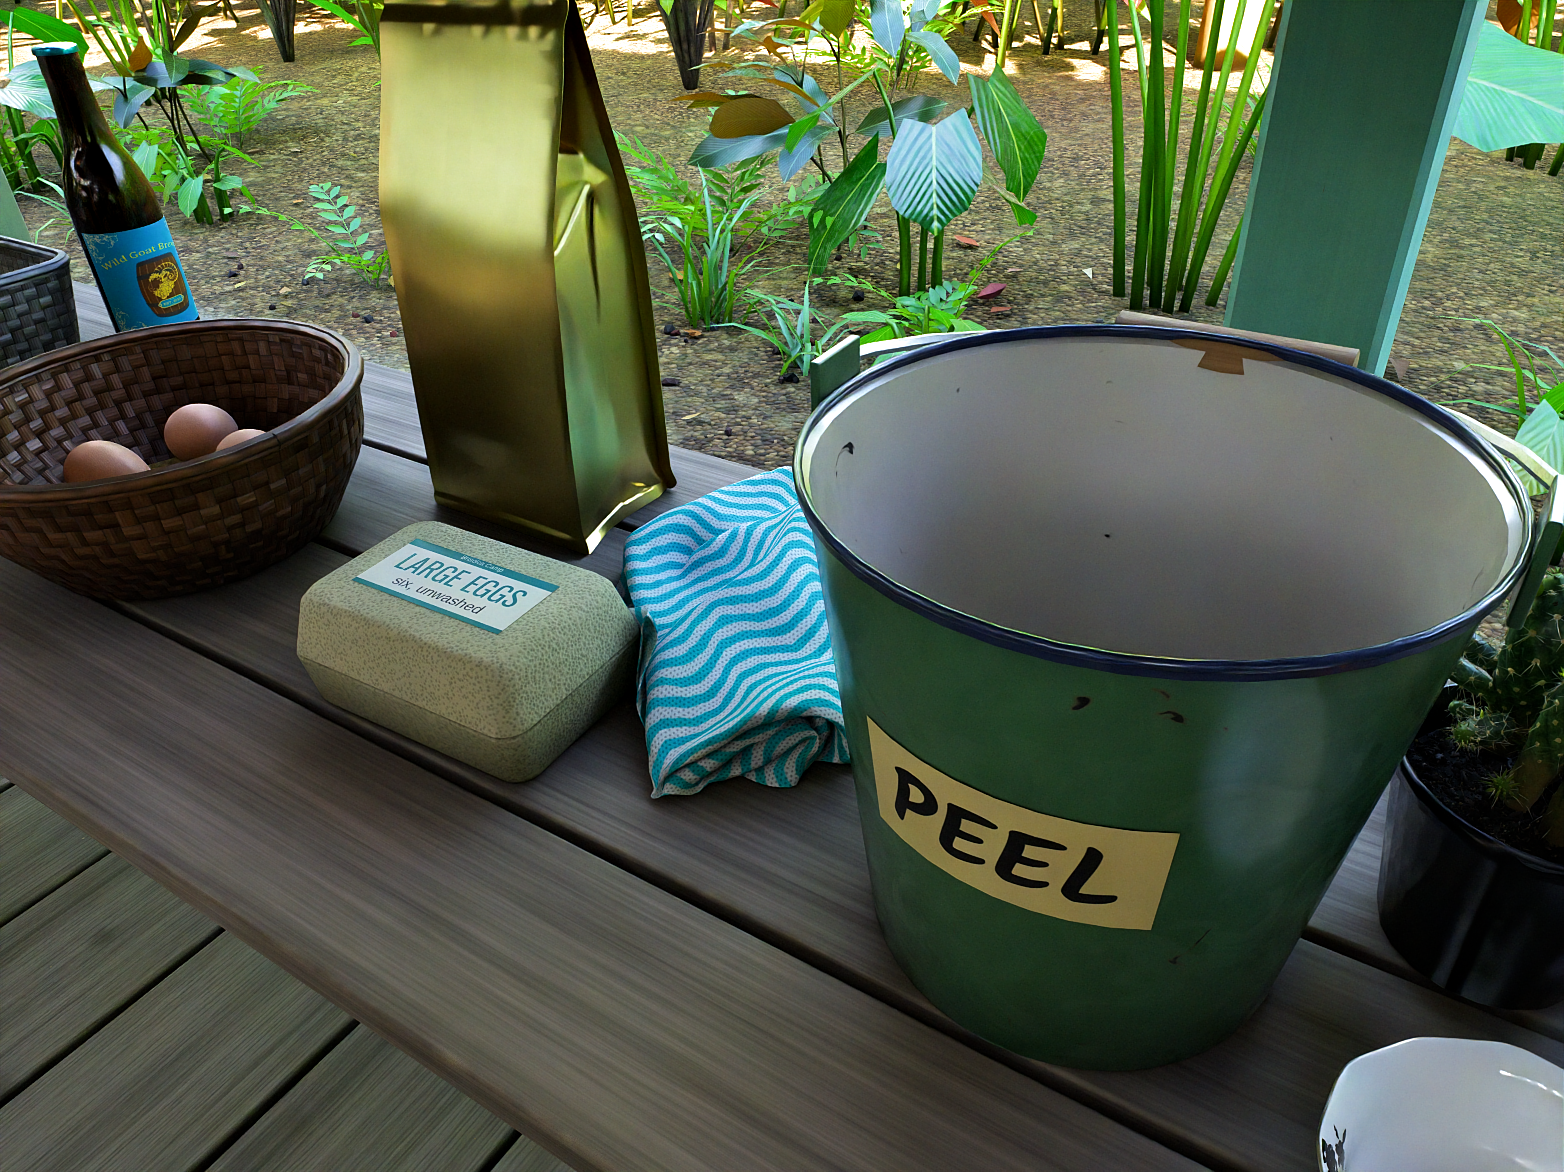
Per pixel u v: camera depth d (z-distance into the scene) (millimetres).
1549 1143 342
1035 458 468
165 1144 670
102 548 628
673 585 657
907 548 460
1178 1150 392
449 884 491
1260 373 426
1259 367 425
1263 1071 404
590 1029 429
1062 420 461
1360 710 288
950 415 448
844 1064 413
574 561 706
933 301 2131
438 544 594
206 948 789
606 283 662
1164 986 366
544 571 568
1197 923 343
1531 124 1432
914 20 2540
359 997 445
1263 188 628
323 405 676
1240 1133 386
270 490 660
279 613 671
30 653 646
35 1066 717
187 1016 743
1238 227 2124
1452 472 363
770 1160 384
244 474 641
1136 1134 387
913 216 1910
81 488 600
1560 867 363
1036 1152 383
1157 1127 392
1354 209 609
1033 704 294
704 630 582
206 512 638
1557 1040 418
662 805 526
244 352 815
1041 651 277
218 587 697
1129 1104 396
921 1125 392
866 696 352
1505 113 1461
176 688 614
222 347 813
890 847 393
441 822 522
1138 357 445
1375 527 400
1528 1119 344
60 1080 708
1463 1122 352
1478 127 1468
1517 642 390
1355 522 409
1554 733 380
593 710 564
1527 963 398
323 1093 694
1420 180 587
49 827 893
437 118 634
